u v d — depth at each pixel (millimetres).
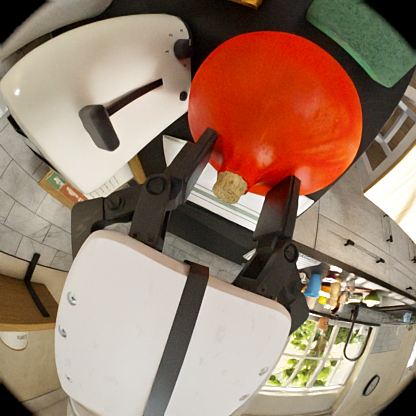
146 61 78
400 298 287
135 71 78
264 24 62
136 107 103
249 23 66
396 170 154
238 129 71
